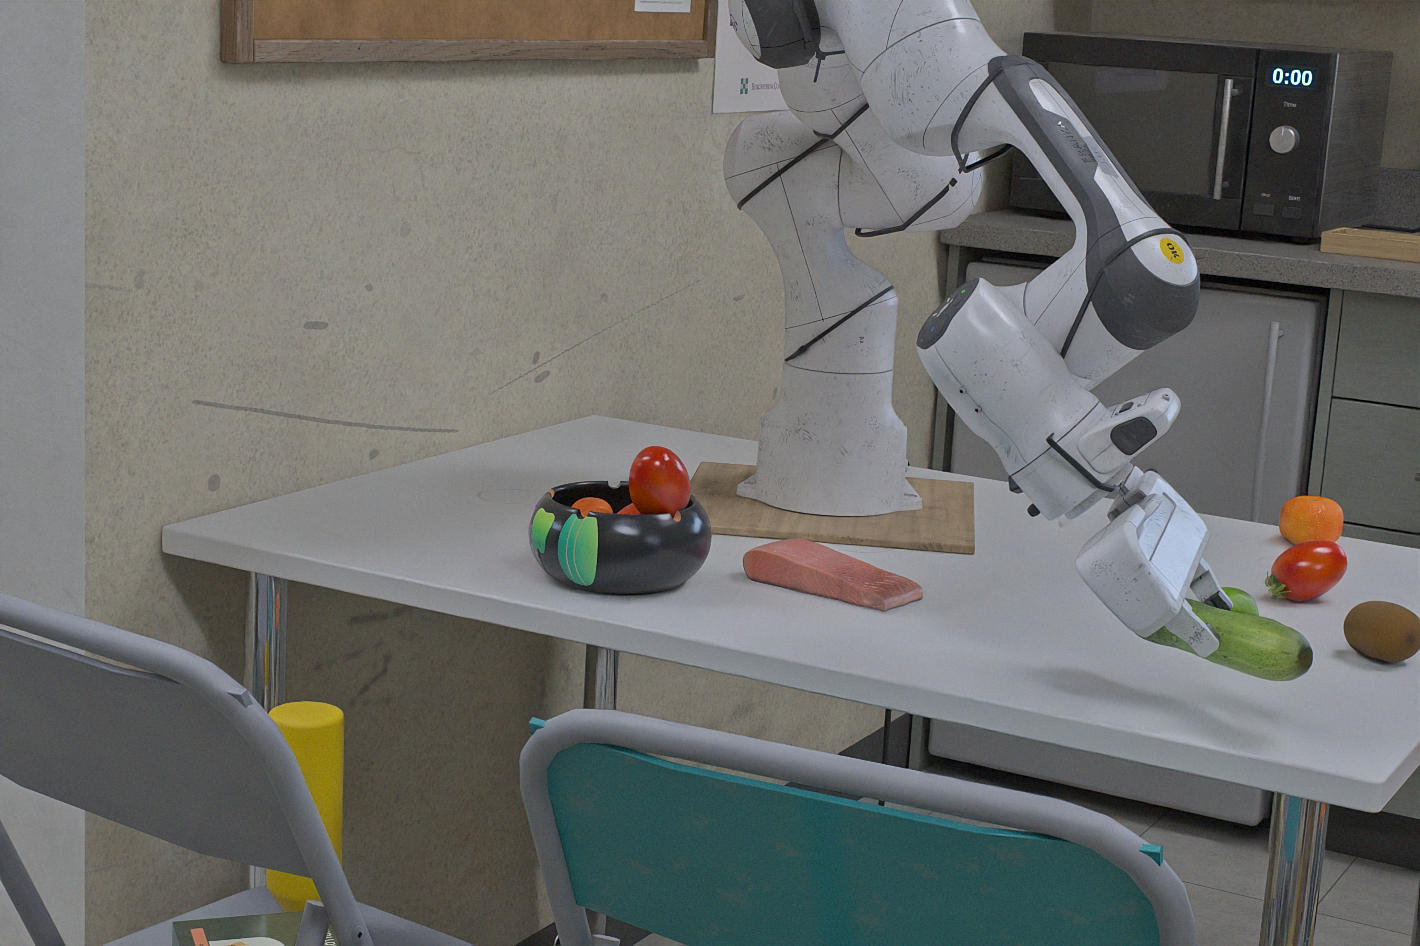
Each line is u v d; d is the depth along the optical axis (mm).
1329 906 3402
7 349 2102
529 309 2676
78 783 1732
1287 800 1745
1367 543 2386
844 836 1438
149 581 2177
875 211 2280
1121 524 1714
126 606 2155
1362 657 1969
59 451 2091
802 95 2178
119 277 2082
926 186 2252
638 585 2010
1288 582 2116
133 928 2232
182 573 2217
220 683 1548
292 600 2371
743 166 2304
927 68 1850
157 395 2149
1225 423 3509
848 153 2227
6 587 2149
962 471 3726
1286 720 1784
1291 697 1844
